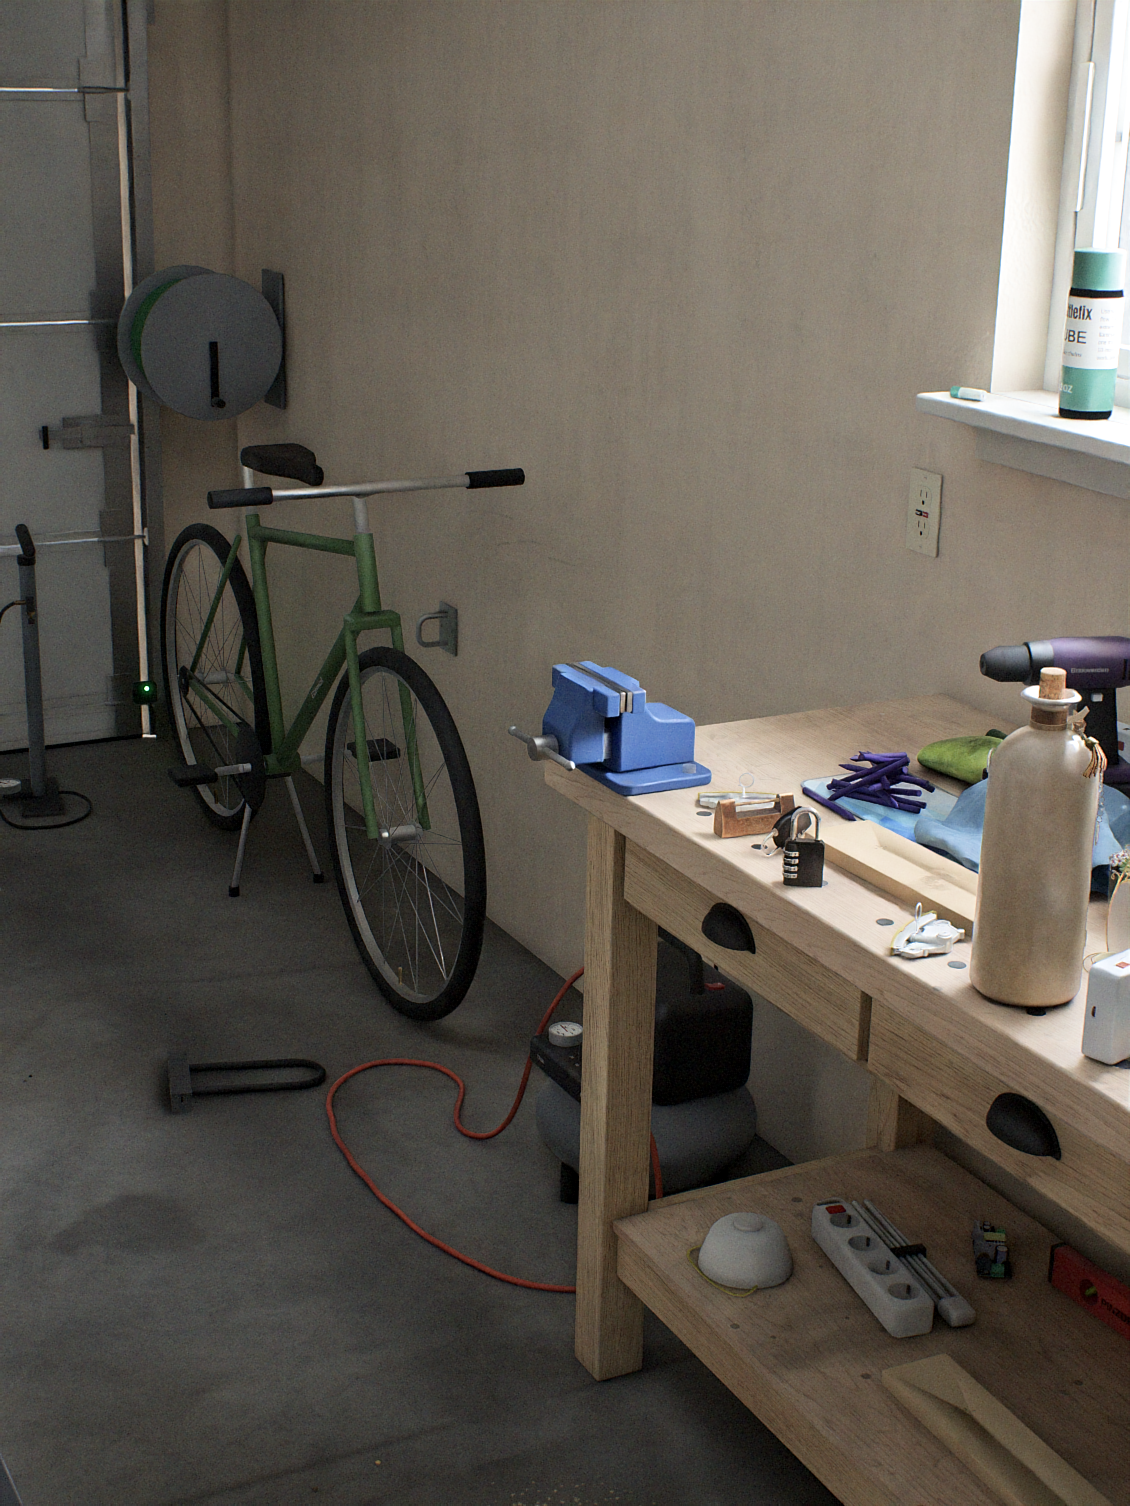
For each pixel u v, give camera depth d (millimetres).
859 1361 2591
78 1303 3120
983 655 2468
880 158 3014
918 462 3023
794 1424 2547
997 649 2465
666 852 2509
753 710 3492
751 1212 2918
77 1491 2717
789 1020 3512
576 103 3762
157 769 5395
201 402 5073
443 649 4548
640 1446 2829
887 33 2965
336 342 4881
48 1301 3123
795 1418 2543
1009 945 2012
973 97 2821
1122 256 2611
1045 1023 2003
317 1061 3874
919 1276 2761
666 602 3699
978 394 2779
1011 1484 2344
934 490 2989
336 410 4932
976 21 2797
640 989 2807
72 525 5379
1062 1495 2328
